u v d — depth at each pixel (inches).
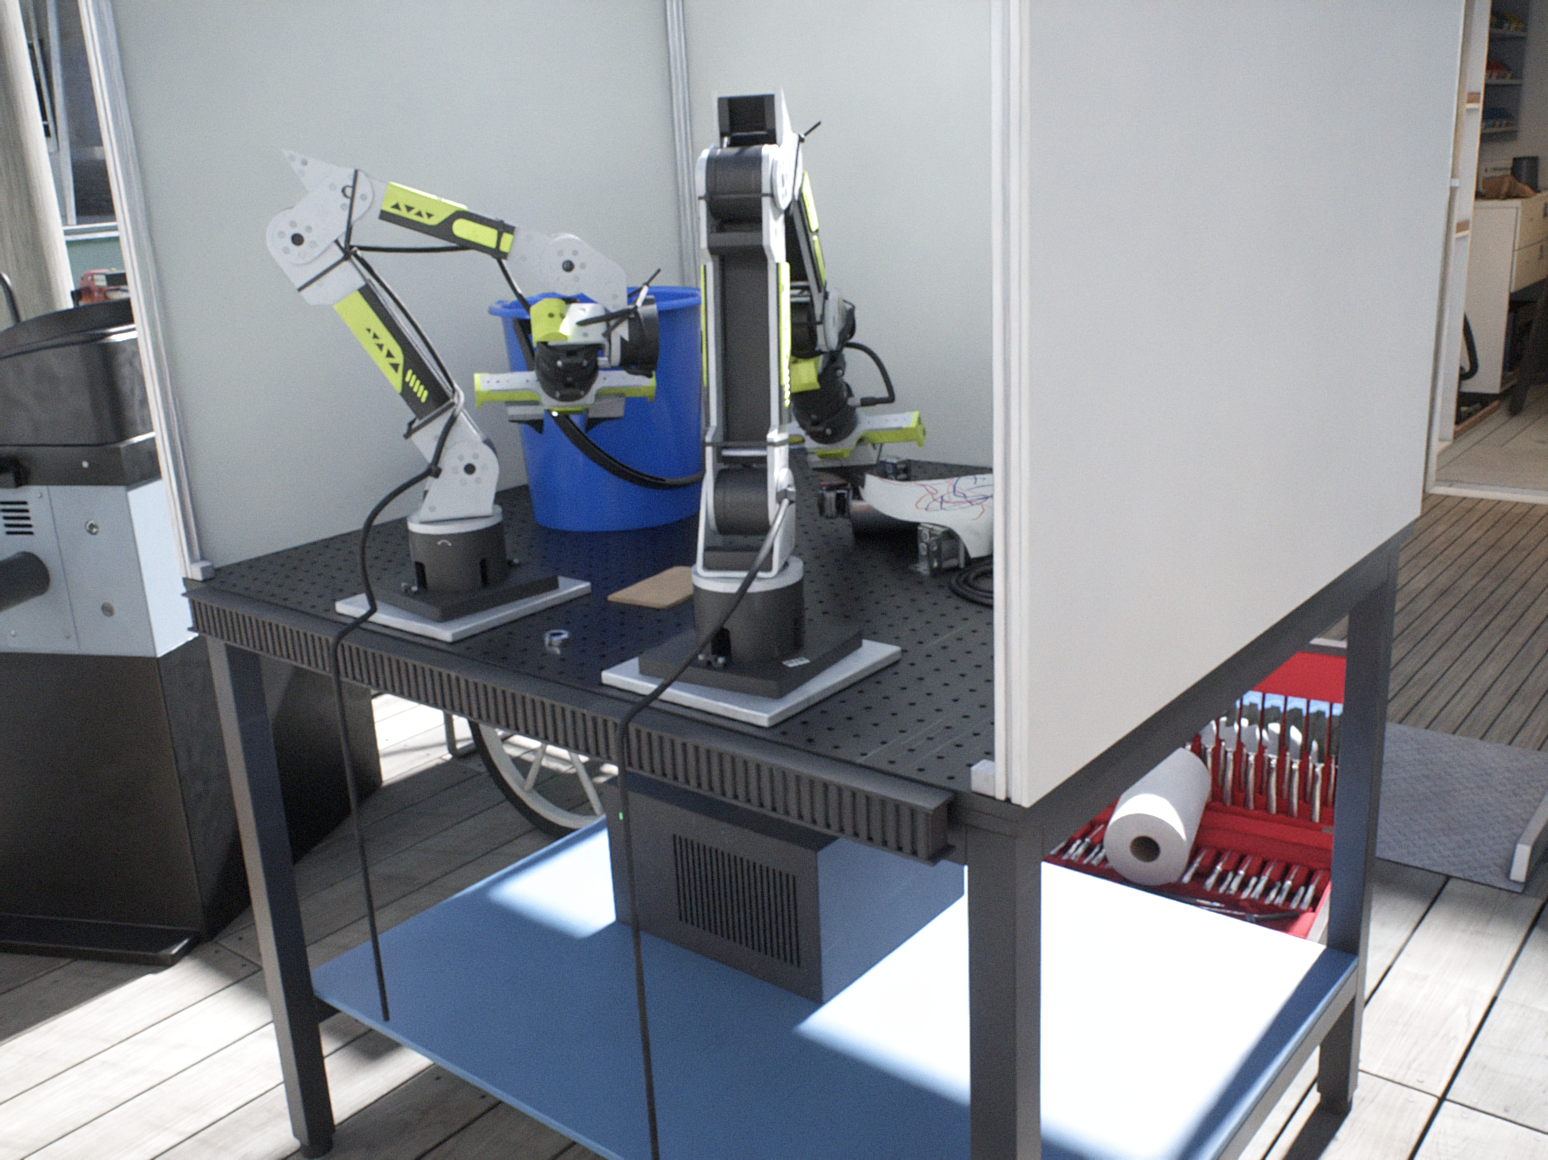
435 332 72.47
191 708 90.32
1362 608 63.82
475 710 50.08
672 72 82.46
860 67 75.36
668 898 71.53
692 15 81.48
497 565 56.41
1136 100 36.53
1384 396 56.53
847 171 77.53
